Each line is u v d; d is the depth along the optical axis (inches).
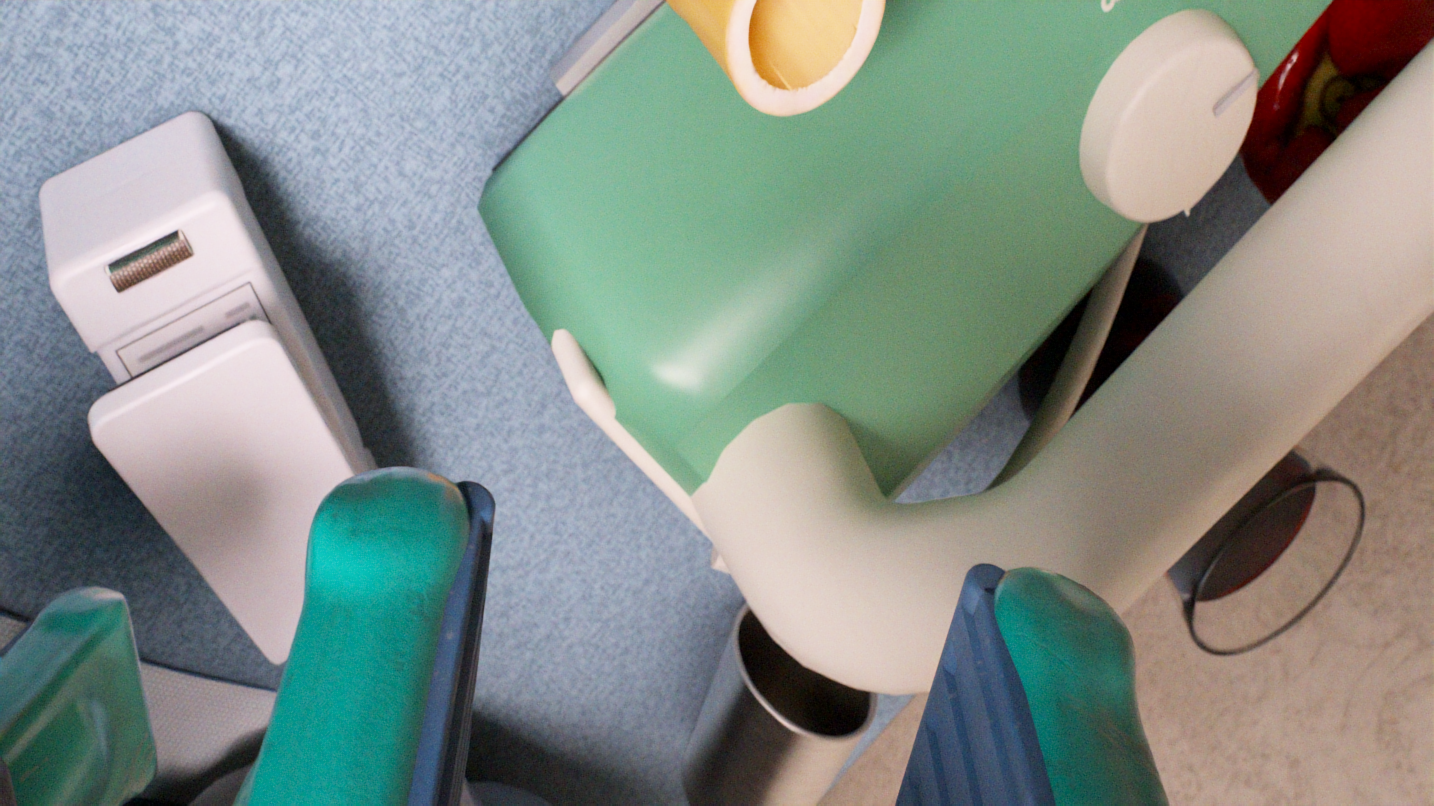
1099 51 11.57
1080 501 10.39
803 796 17.59
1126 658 4.44
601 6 12.98
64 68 11.42
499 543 15.92
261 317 11.96
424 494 4.28
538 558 16.29
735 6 8.48
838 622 11.11
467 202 13.47
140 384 10.60
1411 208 10.08
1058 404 14.04
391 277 13.57
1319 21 15.49
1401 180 10.12
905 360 12.47
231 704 15.47
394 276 13.57
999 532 10.60
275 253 12.96
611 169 12.20
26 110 11.48
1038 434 13.94
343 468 12.06
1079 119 11.81
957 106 11.52
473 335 14.30
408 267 13.58
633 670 17.99
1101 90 11.68
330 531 4.14
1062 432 10.80
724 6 8.54
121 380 11.78
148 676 14.81
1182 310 10.66
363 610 3.97
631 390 11.74
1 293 12.17
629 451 12.06
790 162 11.66
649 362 11.70
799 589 11.33
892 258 11.77
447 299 13.95
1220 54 11.55
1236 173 17.69
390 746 3.64
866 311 11.97
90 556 13.86
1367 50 14.96
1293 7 12.13
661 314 11.72
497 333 14.40
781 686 18.94
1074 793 4.00
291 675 3.83
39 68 11.35
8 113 11.44
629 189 12.02
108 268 11.12
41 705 7.74
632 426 11.81
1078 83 11.60
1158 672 26.15
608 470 16.01
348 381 13.98
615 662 17.77
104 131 11.79
